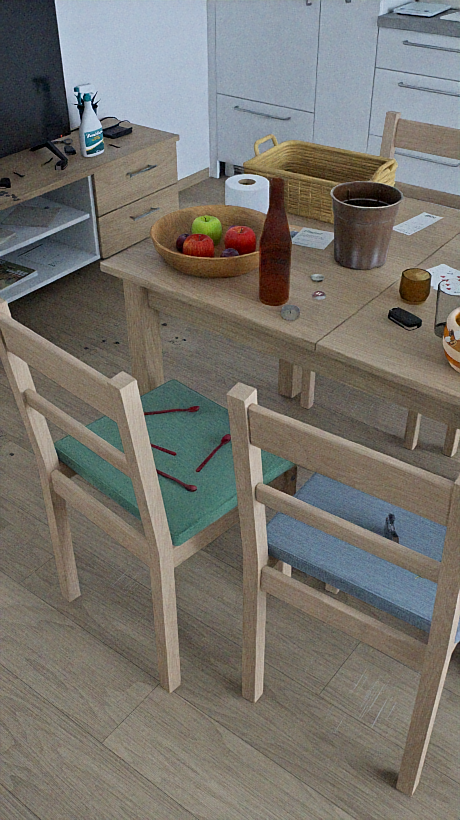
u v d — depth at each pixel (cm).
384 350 156.9
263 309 170.4
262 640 169.3
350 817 158.9
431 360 154.0
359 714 177.1
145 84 380.9
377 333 162.2
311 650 190.9
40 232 312.7
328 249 194.0
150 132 348.0
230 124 419.2
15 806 161.0
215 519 163.4
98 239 334.0
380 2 340.8
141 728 174.7
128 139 340.5
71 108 350.9
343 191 185.9
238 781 165.0
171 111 401.8
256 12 379.0
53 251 340.4
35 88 306.7
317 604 149.7
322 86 376.2
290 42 375.5
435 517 116.1
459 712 177.4
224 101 414.5
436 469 243.7
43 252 339.6
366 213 174.9
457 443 246.6
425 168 364.1
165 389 196.3
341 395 275.3
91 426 184.5
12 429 260.9
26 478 241.4
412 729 150.5
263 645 170.9
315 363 168.6
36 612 200.5
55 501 183.3
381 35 347.3
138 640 193.5
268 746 171.2
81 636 194.5
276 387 279.4
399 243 196.5
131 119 381.9
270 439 127.6
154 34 373.9
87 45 345.4
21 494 235.7
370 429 259.9
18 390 162.3
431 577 125.6
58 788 164.0
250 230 185.9
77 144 335.6
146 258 190.6
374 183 185.9
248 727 174.8
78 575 210.3
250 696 178.6
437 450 251.0
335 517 132.4
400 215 210.3
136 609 201.1
